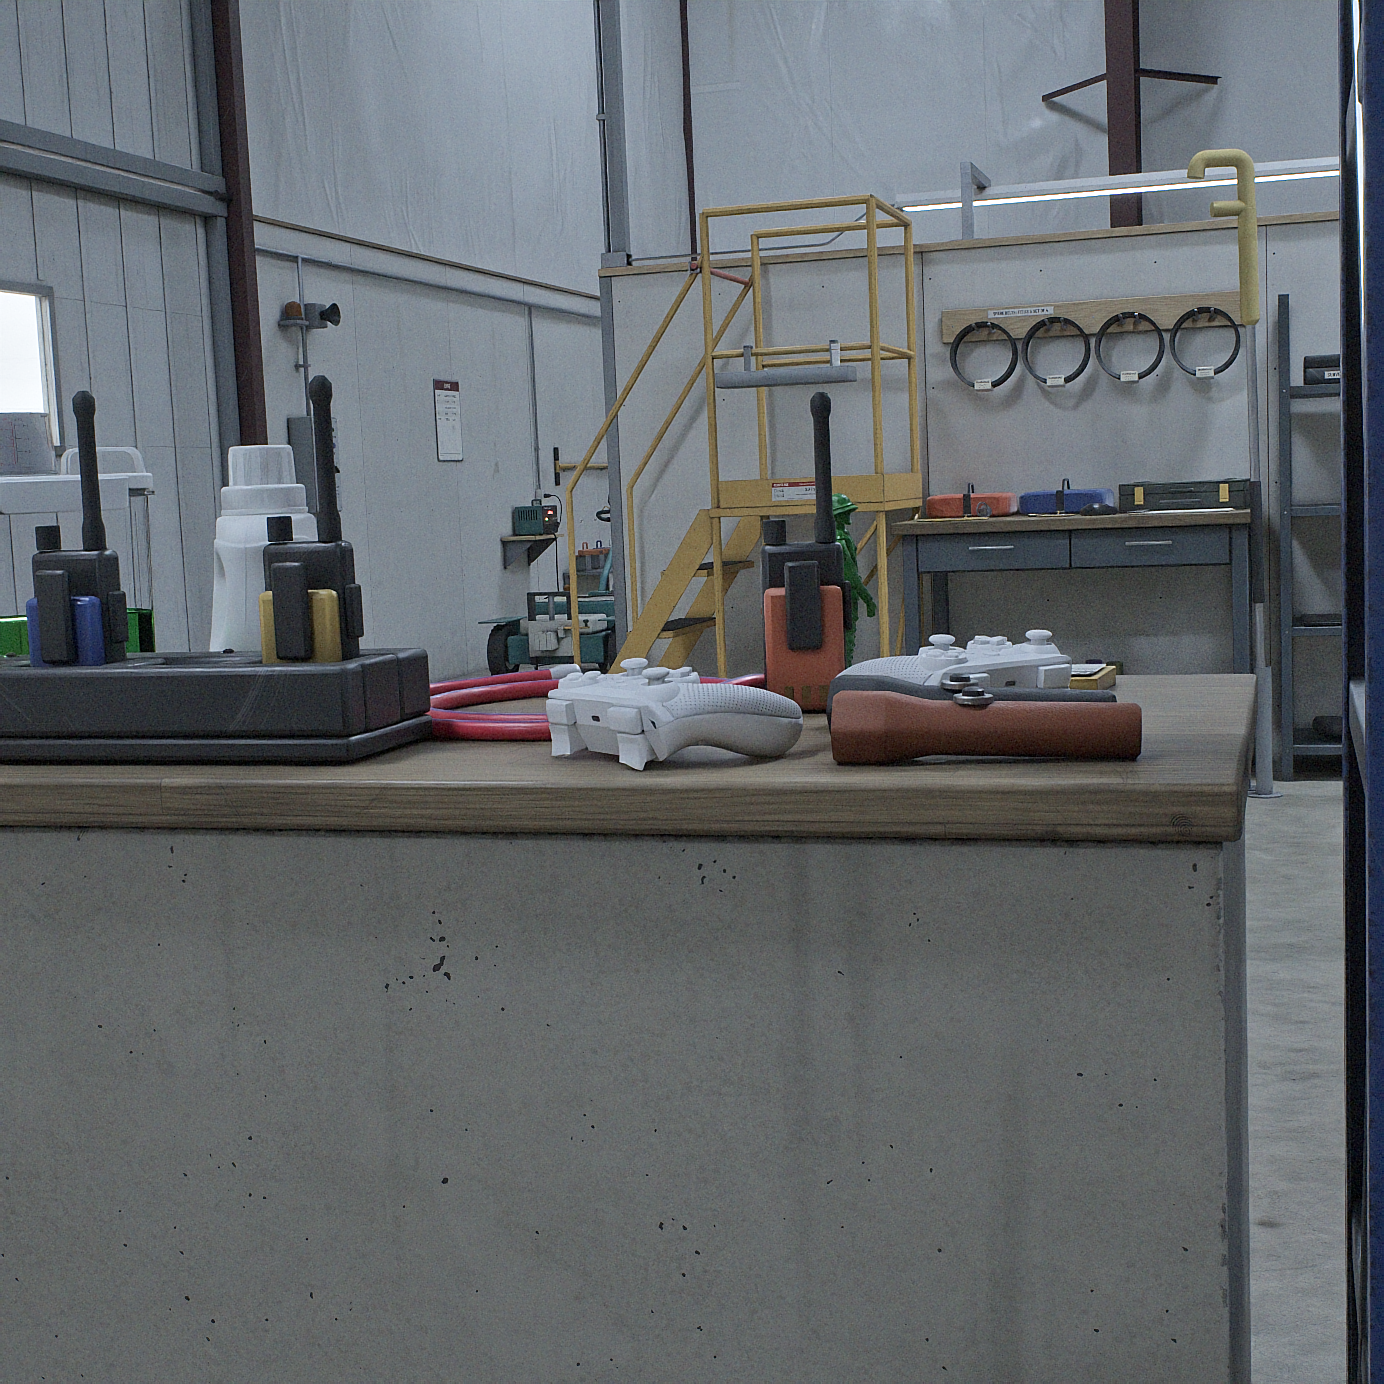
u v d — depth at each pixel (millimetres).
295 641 1200
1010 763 1070
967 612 7236
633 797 1065
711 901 1069
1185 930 994
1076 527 6388
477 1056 1123
